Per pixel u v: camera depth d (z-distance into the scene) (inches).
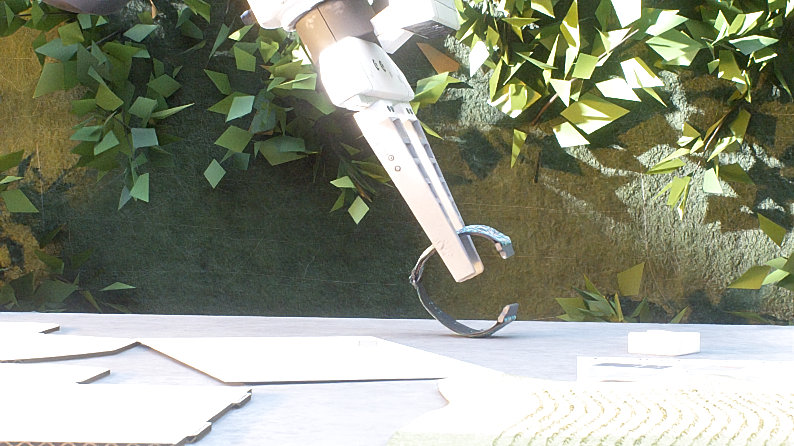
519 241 57.13
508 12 55.61
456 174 57.25
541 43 56.94
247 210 57.83
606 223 56.89
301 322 44.54
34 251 56.59
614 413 25.69
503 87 56.50
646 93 56.70
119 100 52.75
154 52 57.98
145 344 37.72
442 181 41.49
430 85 54.85
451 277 57.34
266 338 38.40
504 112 56.34
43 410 25.49
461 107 57.20
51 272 58.41
